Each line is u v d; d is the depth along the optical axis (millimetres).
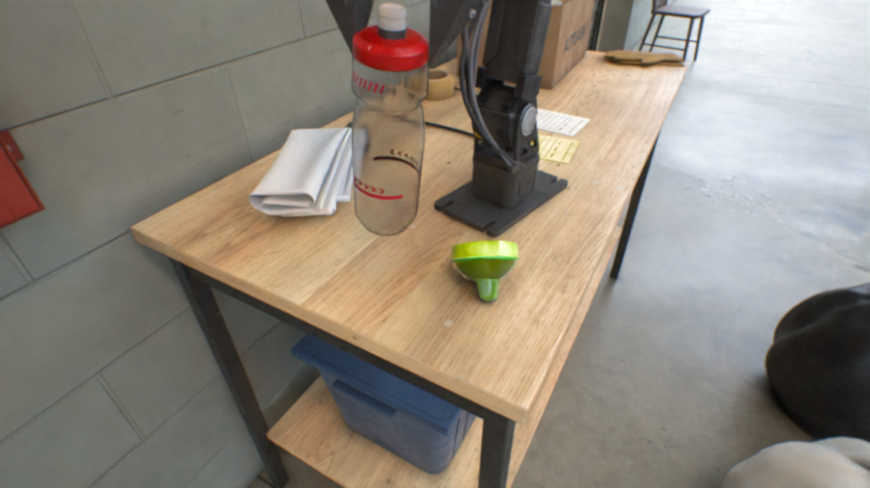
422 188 801
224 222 726
